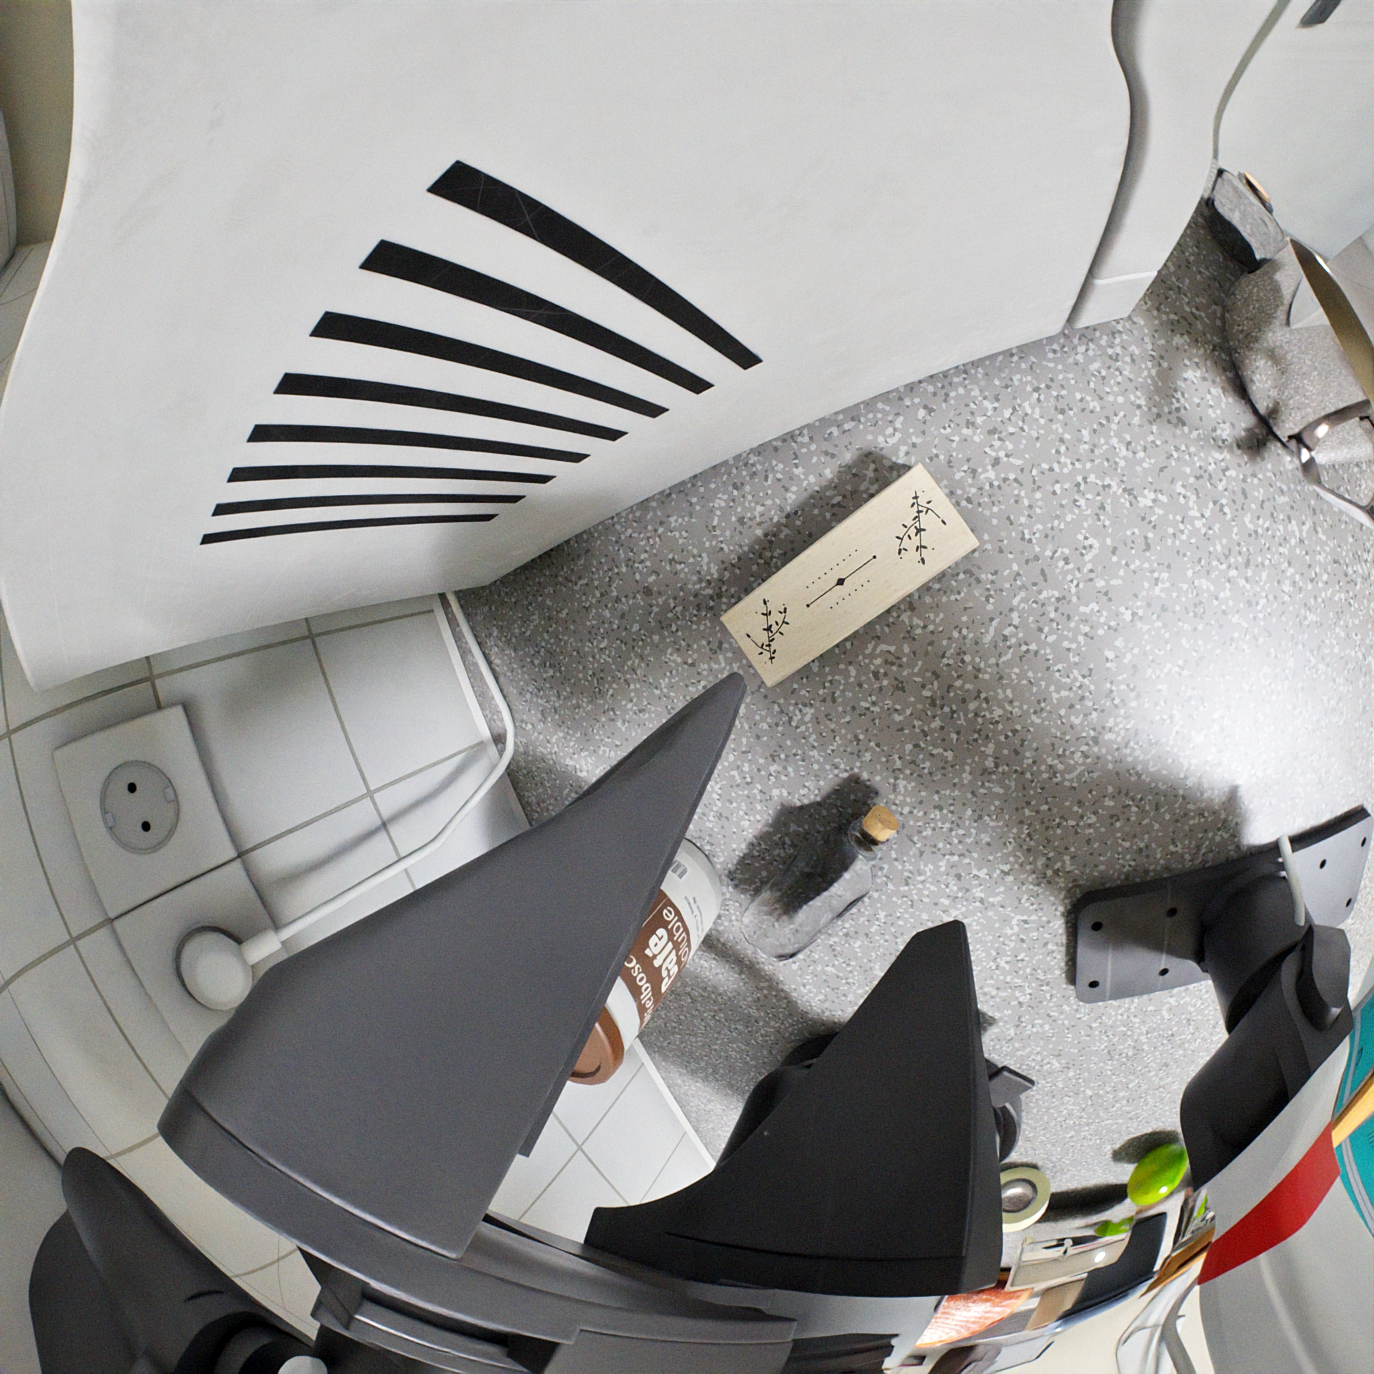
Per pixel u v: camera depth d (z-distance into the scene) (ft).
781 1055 1.079
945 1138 0.222
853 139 0.174
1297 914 0.381
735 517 0.811
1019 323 0.452
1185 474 0.501
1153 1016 0.668
